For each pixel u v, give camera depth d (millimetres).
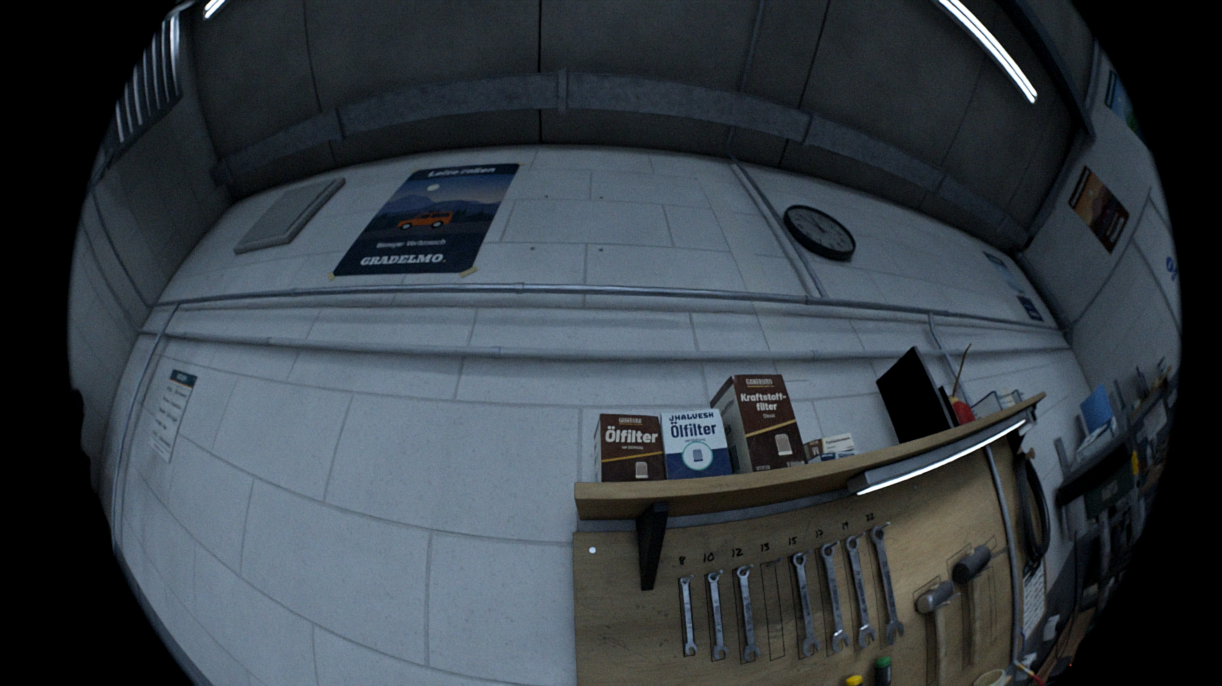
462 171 1188
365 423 533
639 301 803
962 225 1678
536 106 1147
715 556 449
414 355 646
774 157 1472
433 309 730
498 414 590
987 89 821
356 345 596
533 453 552
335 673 209
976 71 770
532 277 823
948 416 457
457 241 893
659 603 398
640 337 735
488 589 397
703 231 1026
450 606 366
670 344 731
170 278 664
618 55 1093
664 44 1055
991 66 685
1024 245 1569
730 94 1127
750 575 428
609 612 385
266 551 305
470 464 524
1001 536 391
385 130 1196
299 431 485
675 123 1350
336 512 412
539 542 458
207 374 480
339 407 541
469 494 490
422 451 522
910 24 741
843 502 506
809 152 1431
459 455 530
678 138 1411
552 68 1118
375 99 970
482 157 1284
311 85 867
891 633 307
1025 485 426
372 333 666
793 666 316
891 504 497
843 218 1270
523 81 1055
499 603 385
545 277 827
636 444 438
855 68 1029
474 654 321
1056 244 1215
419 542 422
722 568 436
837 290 925
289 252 831
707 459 420
